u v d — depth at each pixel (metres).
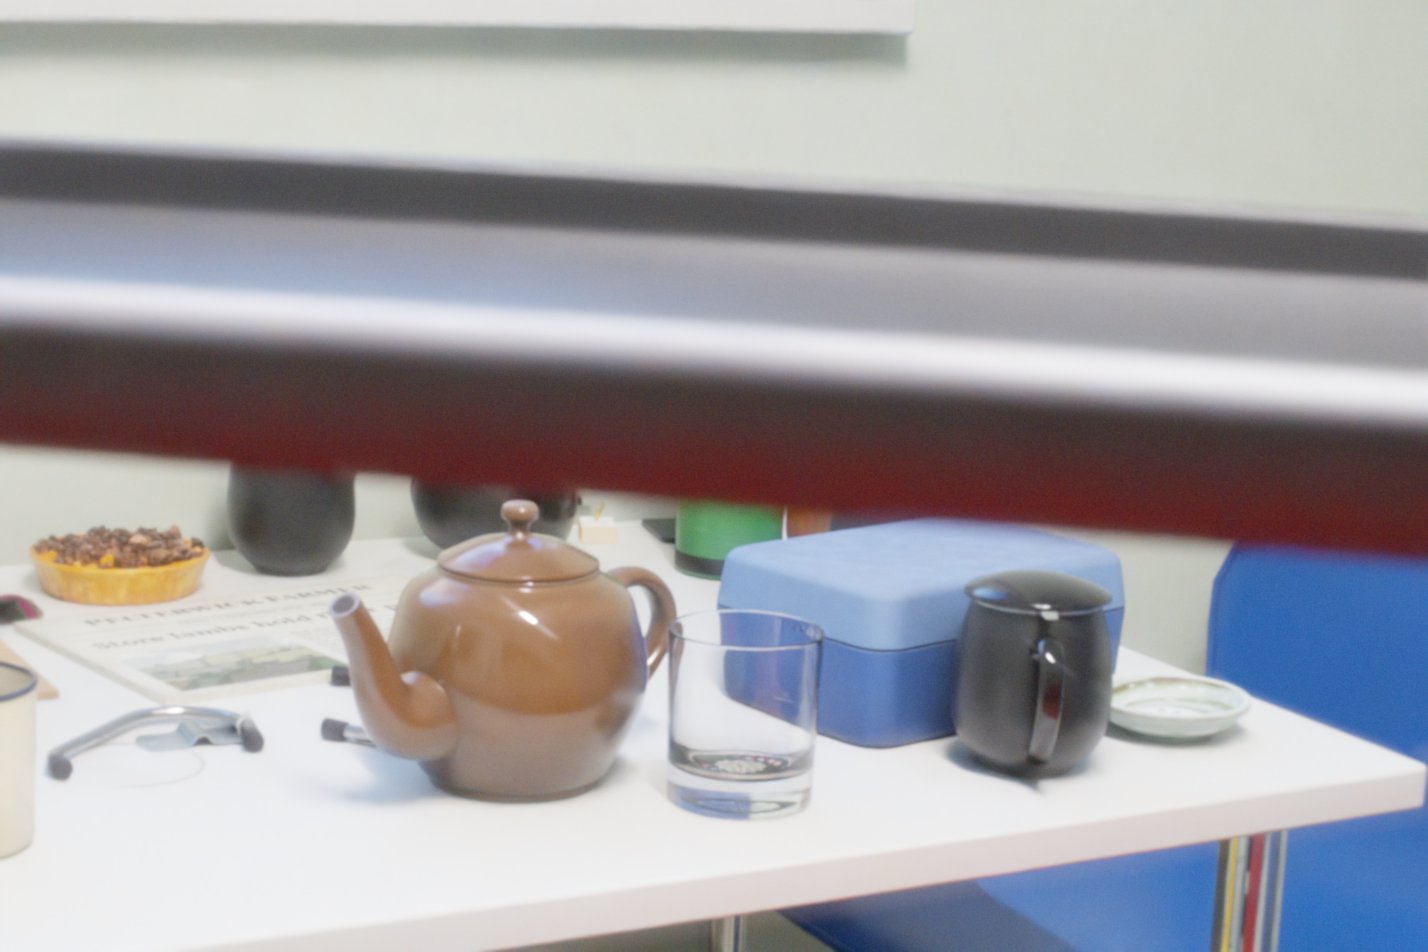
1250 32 2.437
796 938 2.382
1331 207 2.517
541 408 0.343
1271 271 0.538
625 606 1.501
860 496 0.337
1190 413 0.328
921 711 1.627
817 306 0.469
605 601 1.489
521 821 1.466
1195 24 2.407
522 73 2.114
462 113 2.097
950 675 1.637
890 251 0.550
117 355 0.352
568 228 0.562
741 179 0.555
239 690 1.673
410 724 1.449
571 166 0.561
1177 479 0.330
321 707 1.658
